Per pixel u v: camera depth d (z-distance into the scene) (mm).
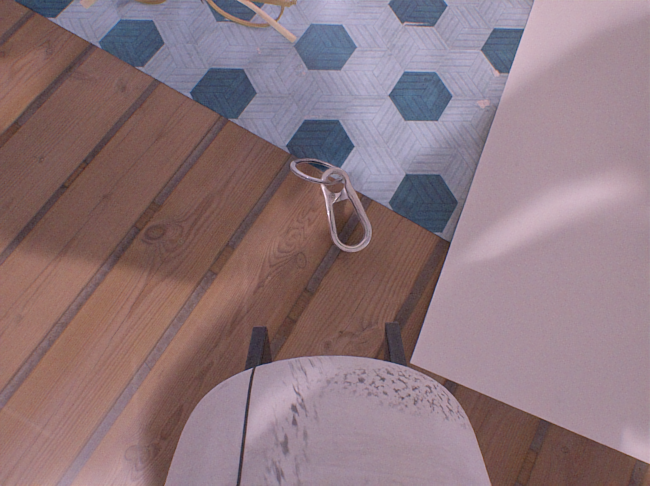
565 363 232
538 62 291
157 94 273
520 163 268
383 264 247
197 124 268
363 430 90
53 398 218
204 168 259
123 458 211
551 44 296
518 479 217
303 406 95
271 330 233
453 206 259
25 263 237
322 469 83
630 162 271
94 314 231
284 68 282
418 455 89
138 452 212
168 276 239
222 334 231
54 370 222
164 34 286
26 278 235
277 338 232
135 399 219
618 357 235
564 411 225
